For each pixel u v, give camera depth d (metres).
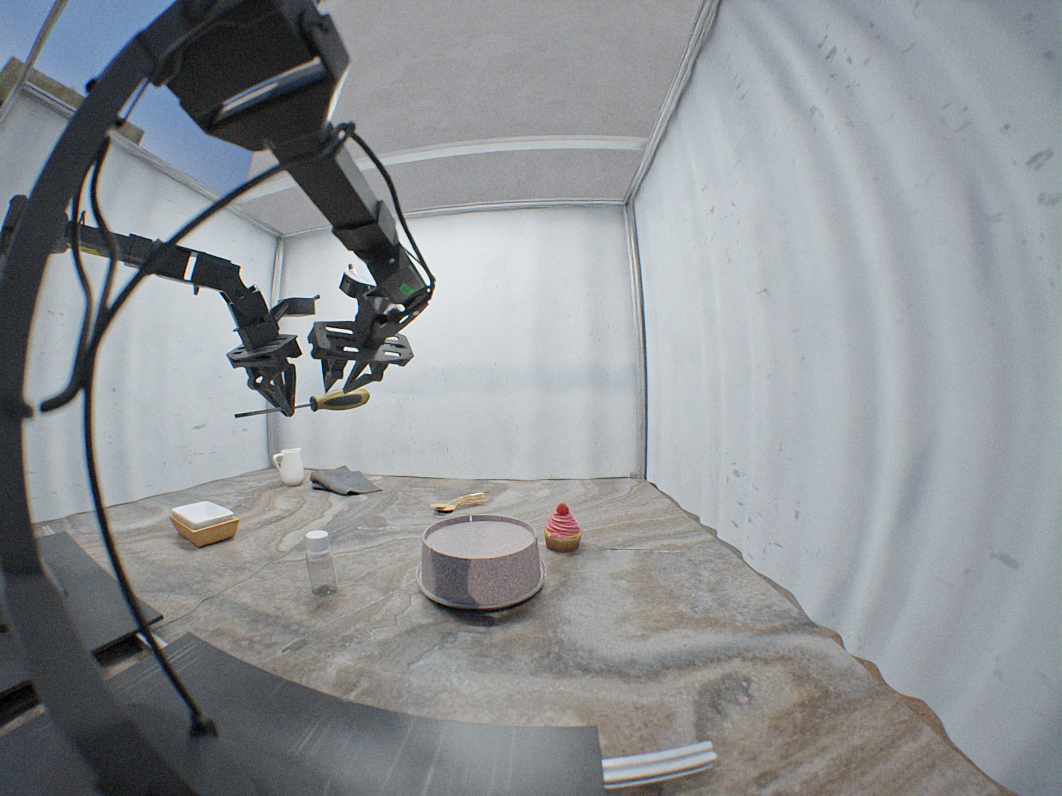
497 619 0.355
